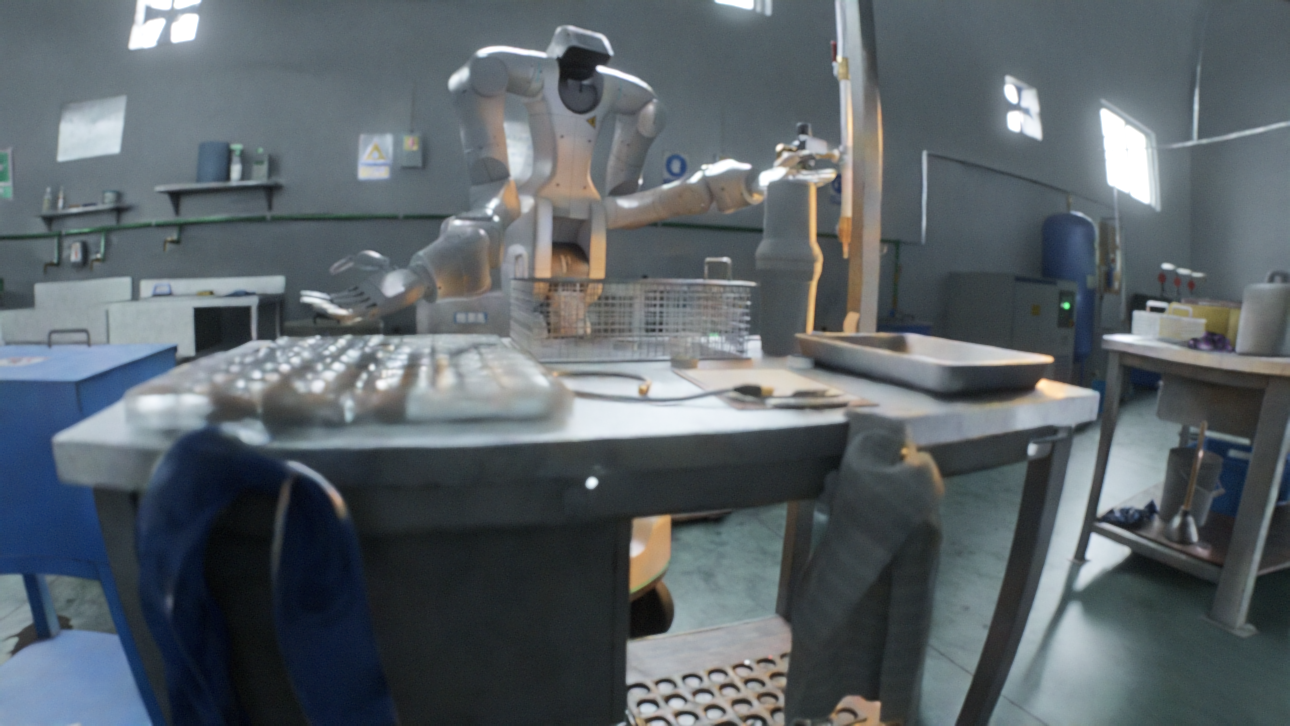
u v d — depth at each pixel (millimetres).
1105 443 1784
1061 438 612
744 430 544
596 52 1336
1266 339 1208
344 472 453
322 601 405
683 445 529
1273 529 1476
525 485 490
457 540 551
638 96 1469
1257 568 1246
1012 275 4007
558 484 498
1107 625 1361
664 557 1587
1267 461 1162
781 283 1061
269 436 453
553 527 576
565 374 794
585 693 610
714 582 1979
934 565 510
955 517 2453
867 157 1306
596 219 1458
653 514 568
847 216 1407
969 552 2093
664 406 628
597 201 1467
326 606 405
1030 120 5132
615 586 602
